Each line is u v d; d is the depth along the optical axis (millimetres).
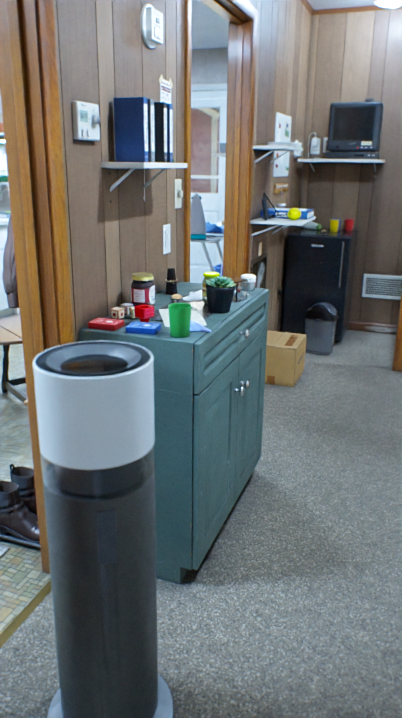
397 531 2257
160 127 1937
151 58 2049
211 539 2040
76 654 1296
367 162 4588
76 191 1703
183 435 1783
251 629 1774
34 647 1700
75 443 1122
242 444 2321
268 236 3971
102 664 1306
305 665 1649
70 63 1601
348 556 2109
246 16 2987
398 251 4700
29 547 2141
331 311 4238
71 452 1131
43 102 1511
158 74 2115
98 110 1763
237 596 1908
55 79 1527
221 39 5470
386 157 4531
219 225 4377
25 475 2333
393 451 2888
